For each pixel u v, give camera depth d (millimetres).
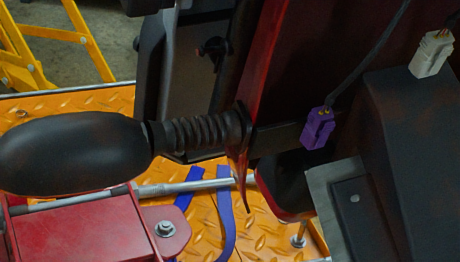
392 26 434
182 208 1145
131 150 467
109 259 869
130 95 1356
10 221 890
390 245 510
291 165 602
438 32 479
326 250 1110
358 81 628
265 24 467
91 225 906
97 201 939
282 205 605
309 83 598
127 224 916
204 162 1244
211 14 576
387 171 503
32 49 2341
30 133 446
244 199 554
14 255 851
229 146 515
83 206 929
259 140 505
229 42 530
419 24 601
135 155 471
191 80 637
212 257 1084
